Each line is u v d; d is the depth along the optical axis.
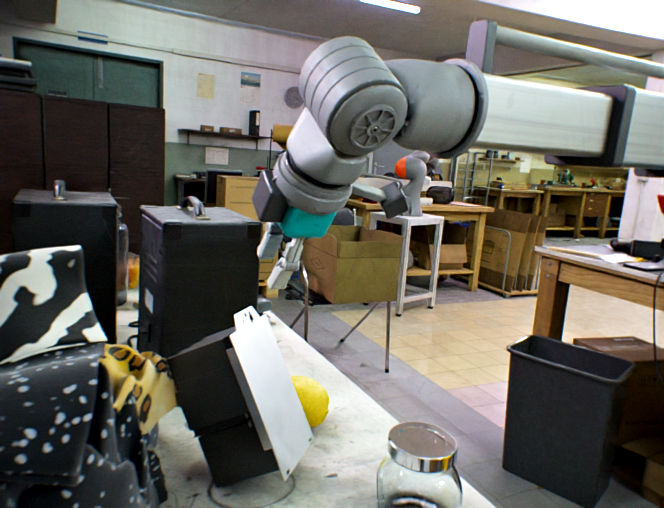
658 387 2.349
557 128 0.513
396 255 2.855
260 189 0.469
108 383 0.475
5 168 1.539
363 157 0.433
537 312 2.494
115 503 0.451
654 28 4.925
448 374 3.129
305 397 0.777
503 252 5.149
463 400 2.813
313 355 1.093
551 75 9.430
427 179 4.991
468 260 5.538
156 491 0.604
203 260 0.853
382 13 6.034
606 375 2.178
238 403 0.628
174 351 0.858
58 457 0.406
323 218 0.473
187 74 6.859
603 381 1.920
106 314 1.005
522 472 2.172
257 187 0.475
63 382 0.436
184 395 0.647
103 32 6.391
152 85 6.802
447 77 0.432
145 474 0.548
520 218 5.034
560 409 2.042
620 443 2.334
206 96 7.002
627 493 2.160
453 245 5.040
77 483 0.412
